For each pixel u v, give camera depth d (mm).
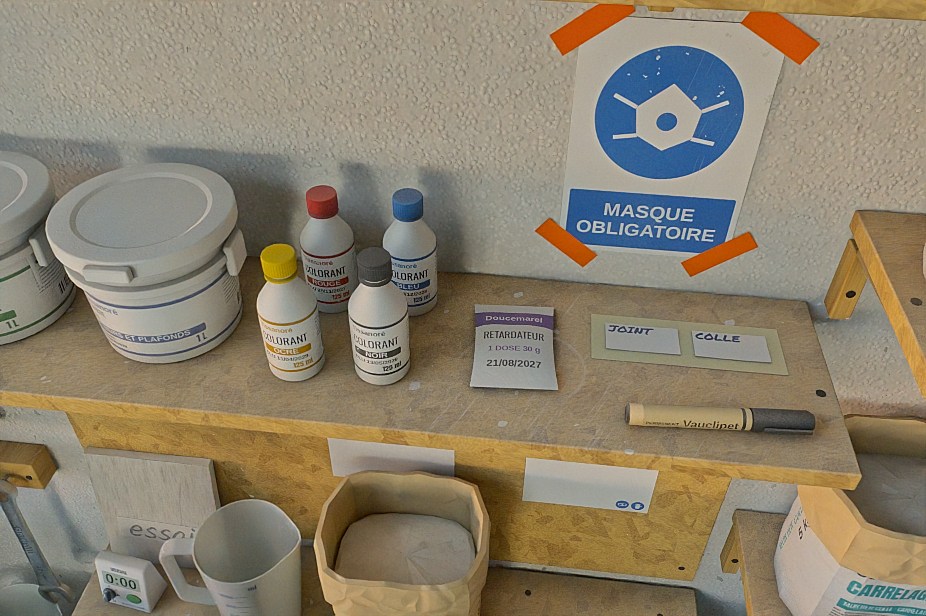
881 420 771
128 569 977
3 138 704
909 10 310
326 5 591
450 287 724
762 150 626
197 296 614
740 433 596
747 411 590
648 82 599
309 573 1055
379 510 943
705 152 631
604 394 625
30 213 611
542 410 612
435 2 580
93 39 631
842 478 571
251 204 720
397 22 593
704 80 593
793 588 807
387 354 606
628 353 659
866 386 778
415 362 650
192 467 958
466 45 598
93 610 1012
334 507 877
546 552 1012
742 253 690
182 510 999
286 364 616
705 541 956
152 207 615
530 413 609
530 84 613
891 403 789
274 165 689
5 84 668
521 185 673
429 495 914
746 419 586
